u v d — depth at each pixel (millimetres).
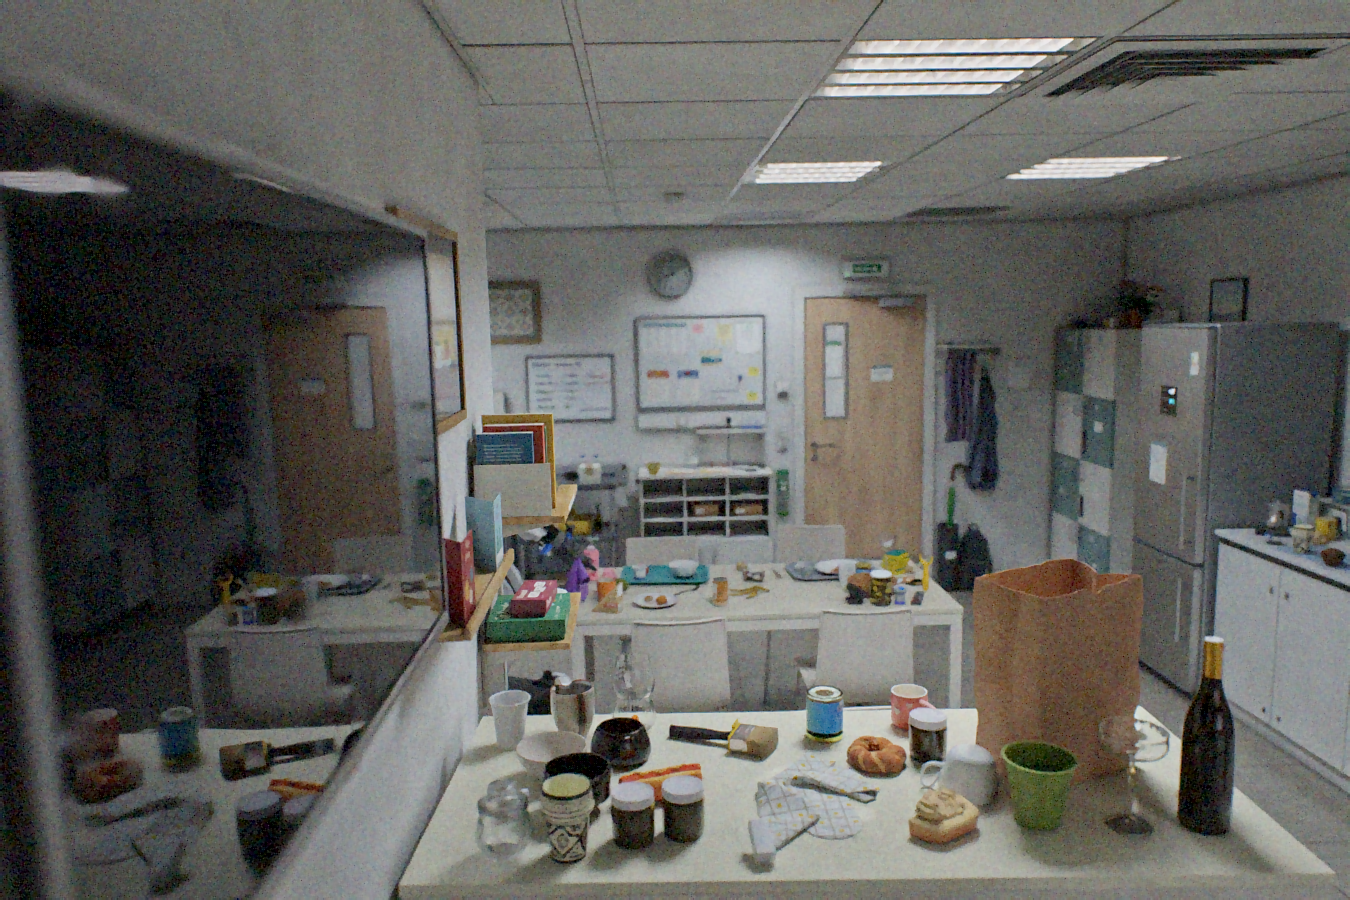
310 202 874
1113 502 6045
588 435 6743
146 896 563
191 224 641
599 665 5503
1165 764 1787
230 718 681
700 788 1562
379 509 1074
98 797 517
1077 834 1556
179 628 610
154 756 576
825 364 6725
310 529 852
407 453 1207
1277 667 4244
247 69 1009
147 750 568
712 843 1552
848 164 4094
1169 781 1723
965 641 5771
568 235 6553
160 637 586
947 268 6664
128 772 547
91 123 526
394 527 1136
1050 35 2163
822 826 1592
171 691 598
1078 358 6413
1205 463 4637
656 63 2334
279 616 776
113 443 540
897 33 2121
